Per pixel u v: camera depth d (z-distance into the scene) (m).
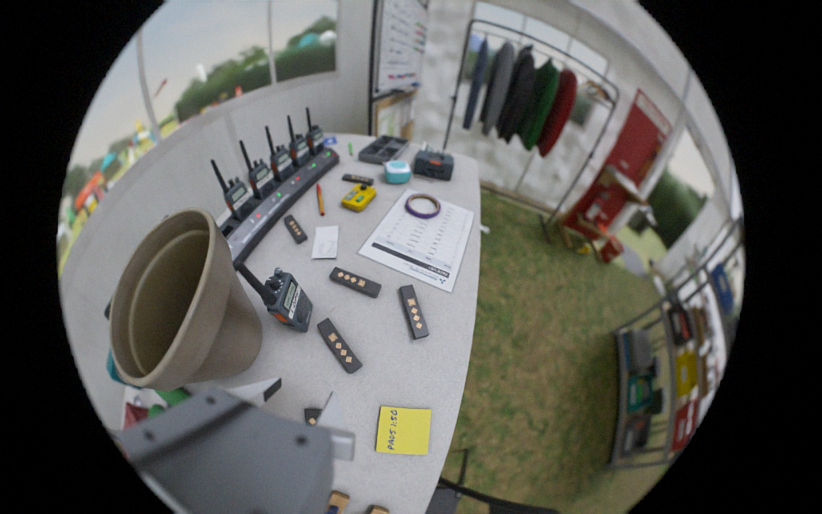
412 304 0.344
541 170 1.549
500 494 0.435
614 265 1.525
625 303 1.205
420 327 0.319
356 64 0.922
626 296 1.259
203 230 0.200
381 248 0.430
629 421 0.429
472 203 0.564
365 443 0.206
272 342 0.283
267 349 0.274
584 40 0.468
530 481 0.452
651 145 0.624
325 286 0.363
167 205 0.301
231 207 0.340
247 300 0.240
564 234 1.637
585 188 1.450
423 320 0.327
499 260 1.398
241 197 0.355
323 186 0.556
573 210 1.522
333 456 0.077
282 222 0.455
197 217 0.181
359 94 1.140
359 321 0.330
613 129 0.890
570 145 1.238
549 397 0.787
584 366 0.881
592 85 0.613
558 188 1.599
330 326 0.305
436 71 1.197
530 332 1.056
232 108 0.398
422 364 0.293
